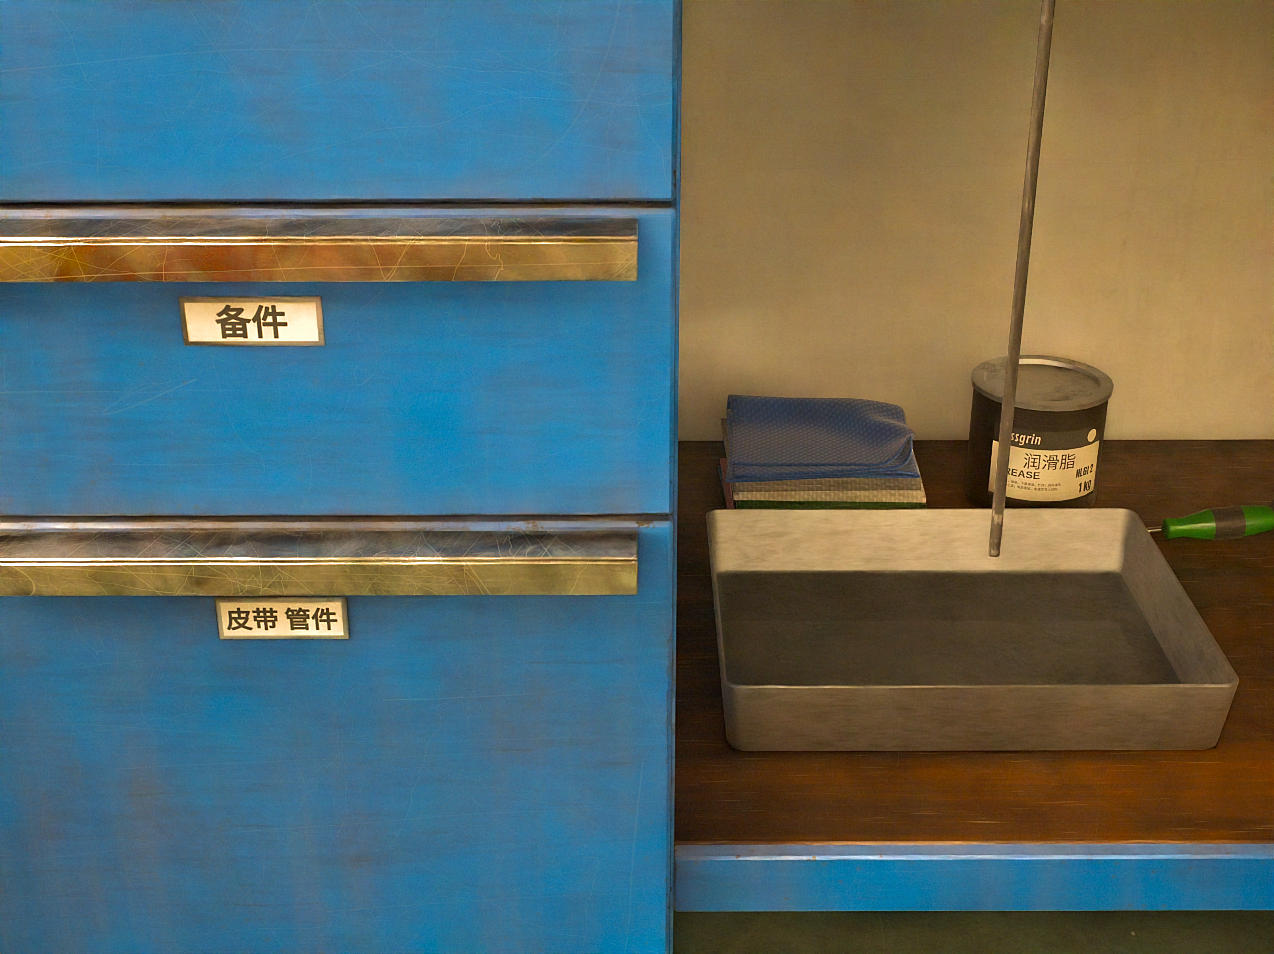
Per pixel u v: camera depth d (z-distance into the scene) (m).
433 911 1.074
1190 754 1.192
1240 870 1.092
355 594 0.939
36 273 0.860
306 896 1.069
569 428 0.934
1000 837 1.106
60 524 0.960
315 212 0.883
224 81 0.853
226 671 0.999
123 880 1.063
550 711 1.011
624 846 1.053
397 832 1.048
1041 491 1.510
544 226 0.868
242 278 0.861
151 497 0.951
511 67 0.851
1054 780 1.164
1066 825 1.118
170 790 1.035
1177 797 1.146
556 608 0.982
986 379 1.540
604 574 0.934
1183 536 1.487
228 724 1.015
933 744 1.188
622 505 0.954
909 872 1.093
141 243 0.854
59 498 0.951
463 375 0.920
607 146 0.868
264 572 0.933
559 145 0.867
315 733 1.017
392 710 1.011
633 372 0.920
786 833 1.110
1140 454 1.661
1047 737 1.185
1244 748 1.199
